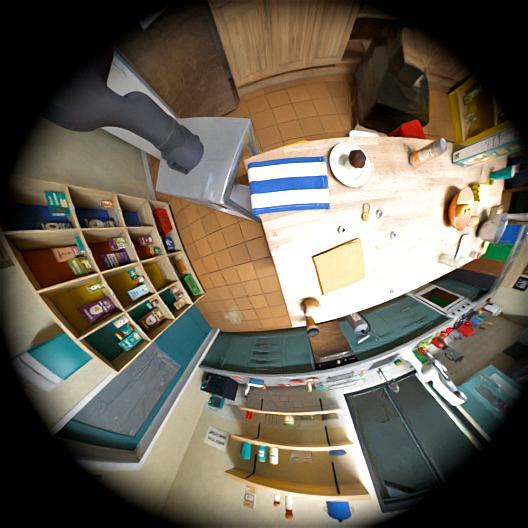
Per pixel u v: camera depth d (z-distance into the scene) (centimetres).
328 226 36.7
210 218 124.0
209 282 160.2
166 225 112.7
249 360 129.5
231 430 64.5
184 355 121.9
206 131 23.4
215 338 186.0
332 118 66.4
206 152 26.8
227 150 26.7
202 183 31.4
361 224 34.8
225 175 30.3
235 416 80.6
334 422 57.7
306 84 50.1
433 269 36.0
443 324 57.5
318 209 34.9
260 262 140.5
